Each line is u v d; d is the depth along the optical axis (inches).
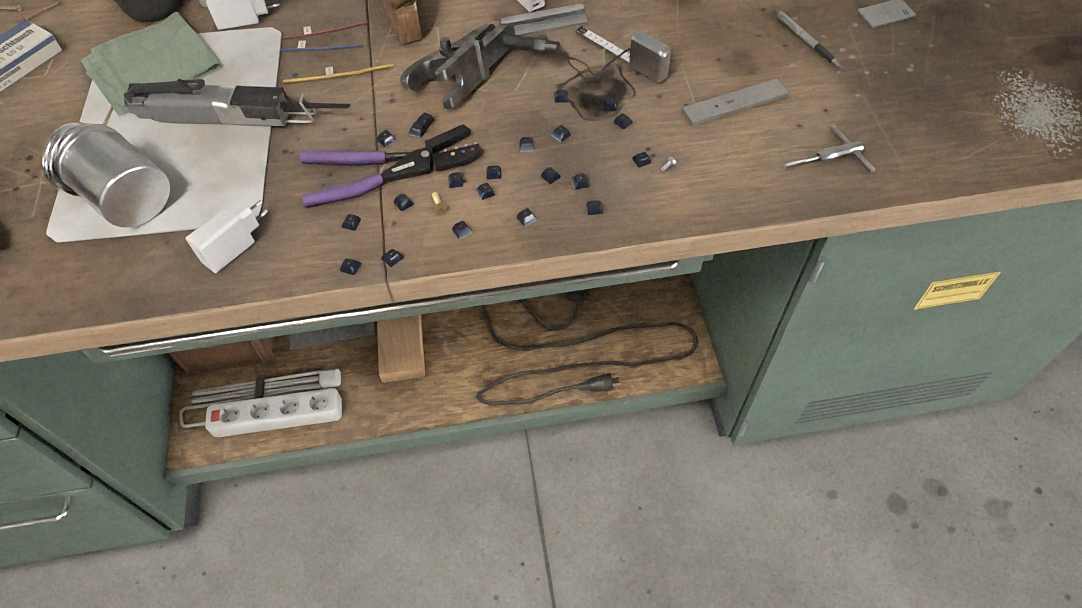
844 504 64.71
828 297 45.78
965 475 65.79
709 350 64.09
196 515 65.05
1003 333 54.13
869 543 62.94
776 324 49.28
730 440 68.00
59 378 47.27
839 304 46.71
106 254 35.86
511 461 67.45
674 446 67.82
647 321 65.74
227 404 60.67
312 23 44.45
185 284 34.84
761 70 41.44
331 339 65.48
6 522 52.93
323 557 63.40
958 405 64.64
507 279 35.78
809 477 66.03
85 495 51.46
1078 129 38.59
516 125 39.68
